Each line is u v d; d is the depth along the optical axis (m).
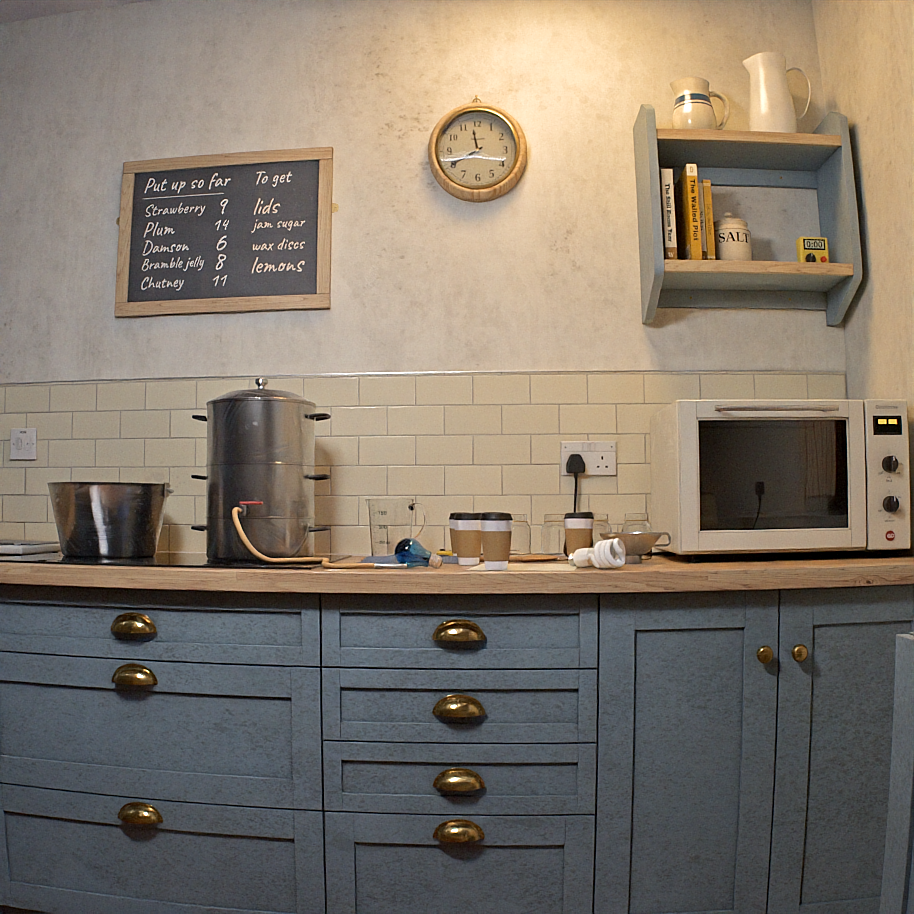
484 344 2.370
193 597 1.795
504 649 1.747
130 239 2.444
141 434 2.413
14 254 2.483
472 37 2.422
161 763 1.788
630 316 2.347
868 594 1.700
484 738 1.739
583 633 1.737
